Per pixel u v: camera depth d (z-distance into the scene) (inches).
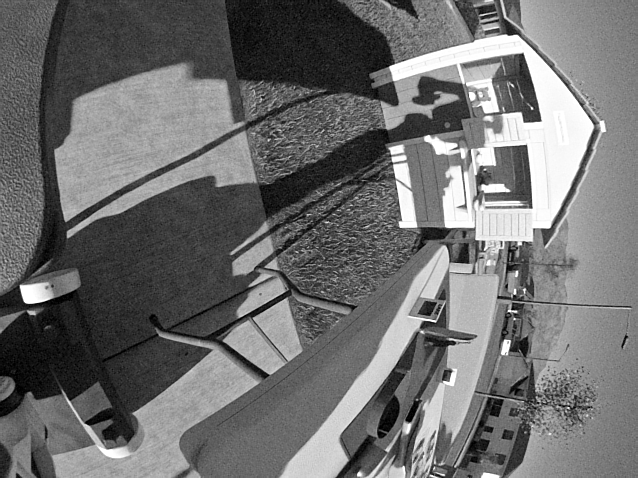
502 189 80.55
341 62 55.33
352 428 11.66
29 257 3.10
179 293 31.83
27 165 2.90
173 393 29.84
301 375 9.59
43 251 3.62
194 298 33.43
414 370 17.18
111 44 20.51
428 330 16.74
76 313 17.01
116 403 18.73
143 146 27.29
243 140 38.36
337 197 53.88
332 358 10.38
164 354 29.62
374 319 12.64
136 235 27.51
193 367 32.64
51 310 14.21
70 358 15.46
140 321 27.56
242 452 6.96
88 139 21.58
